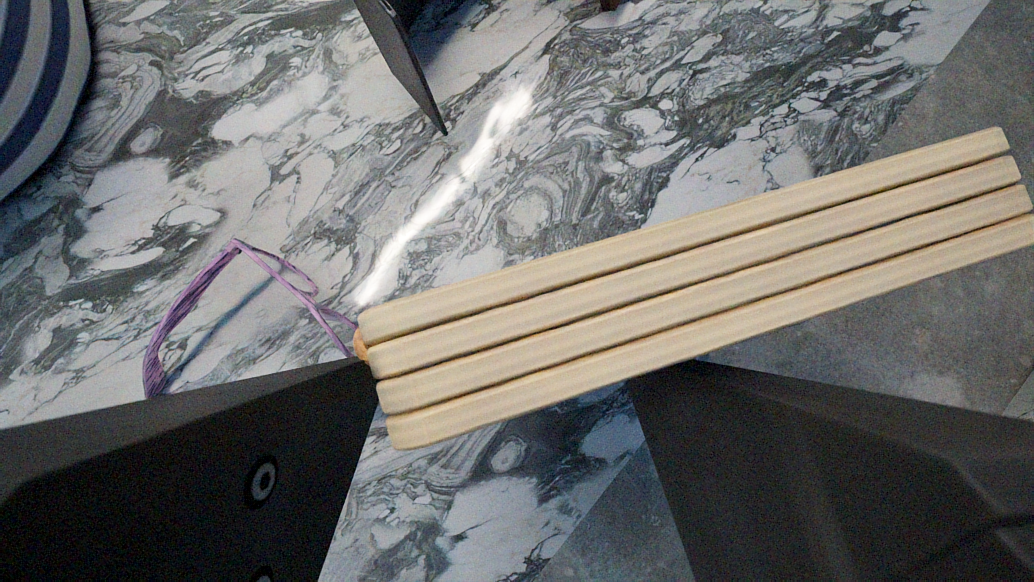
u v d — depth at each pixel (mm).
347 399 94
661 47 276
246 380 76
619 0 268
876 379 252
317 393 79
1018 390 249
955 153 74
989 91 268
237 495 56
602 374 64
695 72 274
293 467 70
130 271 269
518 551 246
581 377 64
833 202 71
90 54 278
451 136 273
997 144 75
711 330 66
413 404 61
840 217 70
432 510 250
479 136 273
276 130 277
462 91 276
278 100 279
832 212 70
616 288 66
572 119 272
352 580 247
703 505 76
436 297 63
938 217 72
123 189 275
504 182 269
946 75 270
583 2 281
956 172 73
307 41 283
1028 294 255
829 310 69
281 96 279
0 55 230
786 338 256
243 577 57
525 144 272
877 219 71
